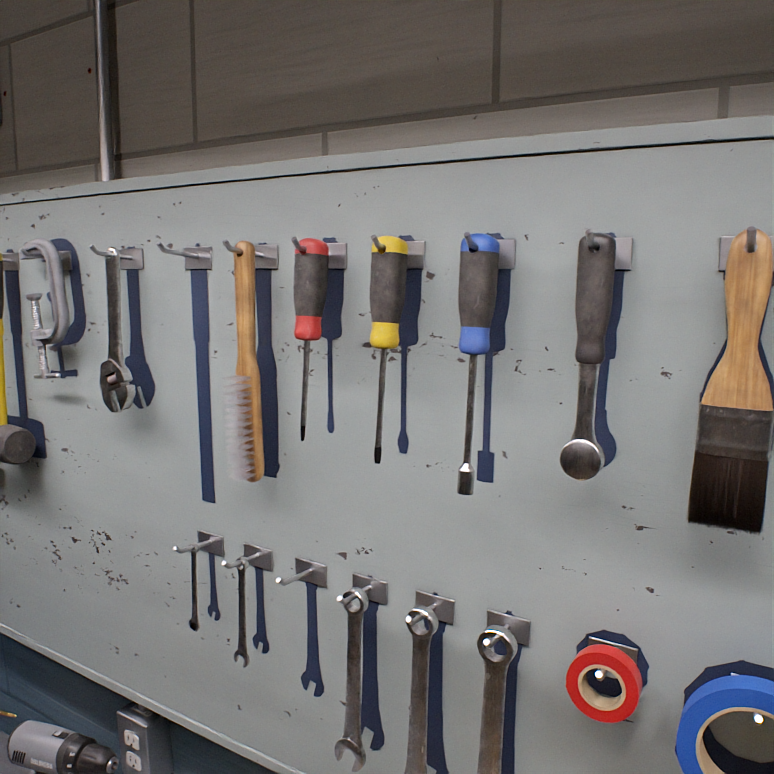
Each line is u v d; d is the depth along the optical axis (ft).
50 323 3.091
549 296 1.872
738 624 1.738
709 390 1.577
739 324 1.525
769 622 1.698
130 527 3.005
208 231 2.494
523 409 1.962
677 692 1.848
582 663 1.846
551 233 1.843
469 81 2.059
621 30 1.815
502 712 2.015
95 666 3.336
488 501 2.065
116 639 3.201
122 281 2.785
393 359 2.164
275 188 2.305
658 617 1.846
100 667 3.313
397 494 2.234
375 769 2.470
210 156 2.645
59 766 3.208
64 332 2.885
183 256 2.470
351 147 2.310
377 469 2.260
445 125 2.122
